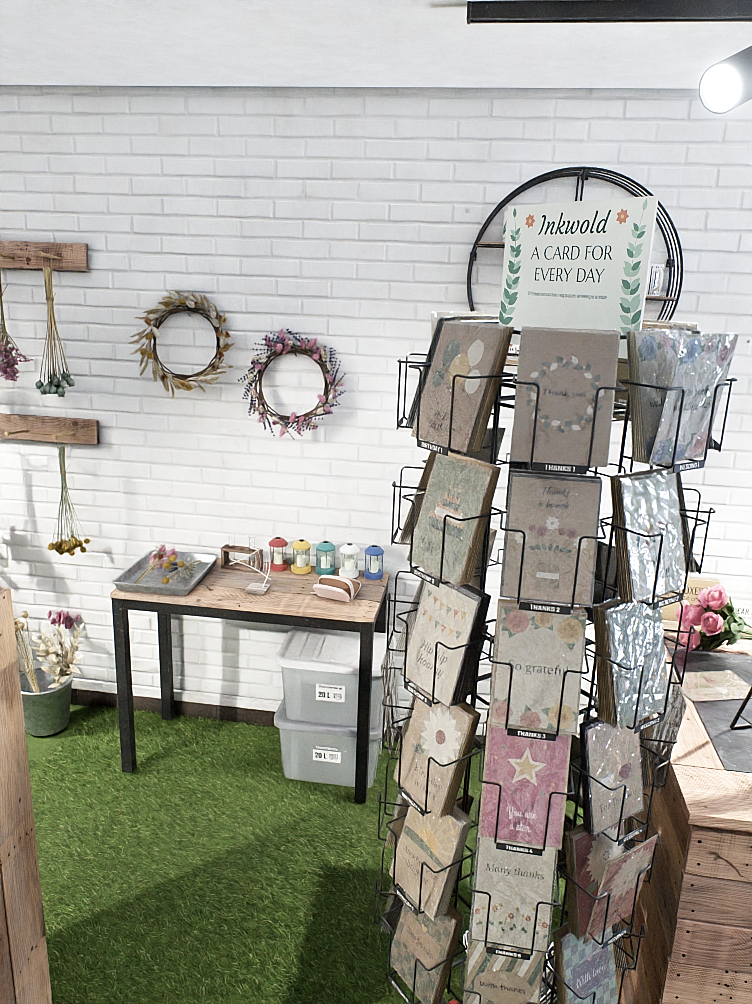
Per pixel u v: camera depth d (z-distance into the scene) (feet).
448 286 8.569
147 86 8.475
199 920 7.228
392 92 8.130
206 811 8.705
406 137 8.227
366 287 8.706
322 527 9.563
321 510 9.508
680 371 3.207
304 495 9.480
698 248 8.098
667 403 3.240
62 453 9.357
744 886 4.567
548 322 3.963
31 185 8.953
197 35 6.587
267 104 8.343
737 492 8.713
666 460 3.395
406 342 8.803
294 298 8.866
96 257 9.062
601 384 3.283
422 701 4.223
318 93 8.245
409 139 8.237
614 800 3.985
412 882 4.327
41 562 10.293
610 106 7.868
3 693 5.213
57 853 8.000
